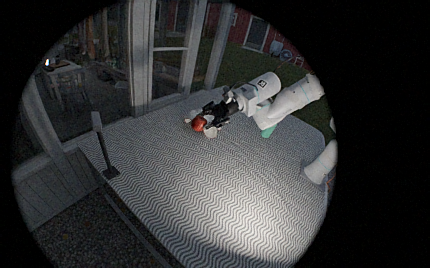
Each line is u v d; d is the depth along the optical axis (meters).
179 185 0.668
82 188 1.274
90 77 3.675
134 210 0.560
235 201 0.641
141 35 0.903
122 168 0.698
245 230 0.549
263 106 0.601
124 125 0.950
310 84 0.459
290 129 1.234
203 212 0.588
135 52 0.950
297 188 0.735
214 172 0.751
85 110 2.443
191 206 0.601
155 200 0.601
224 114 0.563
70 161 1.039
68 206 1.245
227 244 0.505
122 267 0.985
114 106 2.639
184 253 0.471
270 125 0.613
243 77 4.837
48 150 0.858
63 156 0.968
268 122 0.612
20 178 0.756
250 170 0.793
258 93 0.528
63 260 0.929
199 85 2.116
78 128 2.069
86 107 2.519
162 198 0.611
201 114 0.615
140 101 1.250
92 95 2.889
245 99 0.525
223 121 0.548
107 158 0.587
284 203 0.657
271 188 0.717
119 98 2.220
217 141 0.947
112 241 1.106
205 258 0.466
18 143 0.853
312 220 0.595
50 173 0.952
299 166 0.874
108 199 1.146
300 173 0.814
